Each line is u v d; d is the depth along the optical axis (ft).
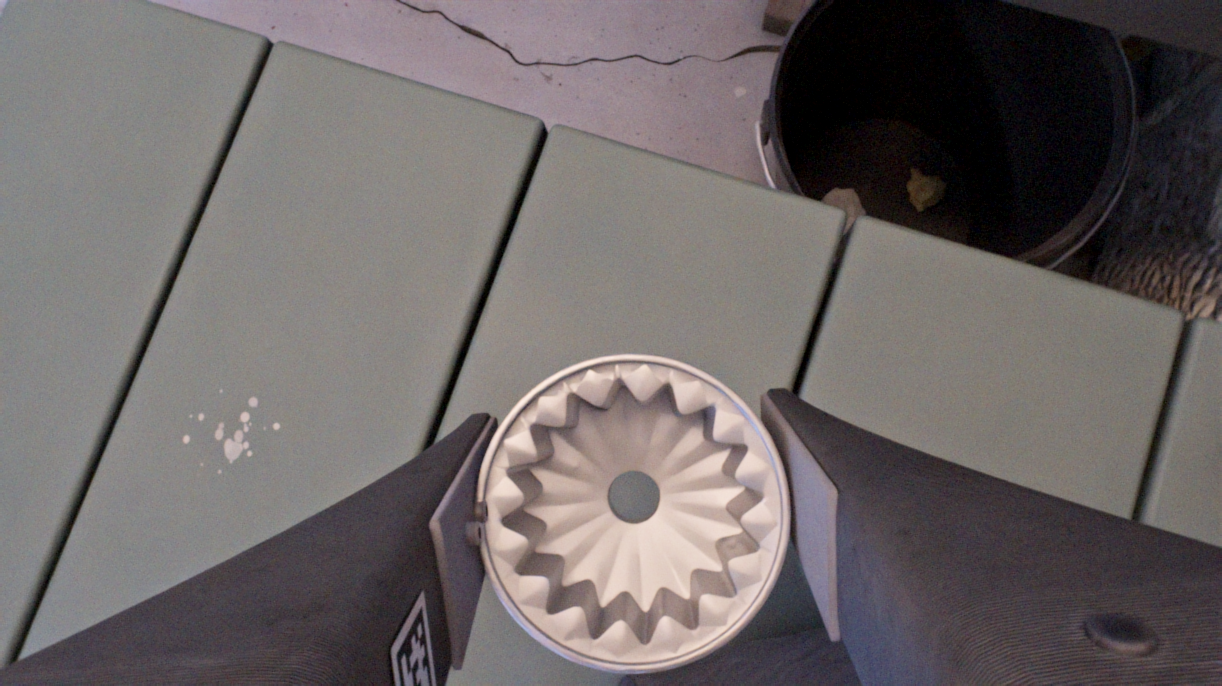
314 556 0.271
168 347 0.864
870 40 2.227
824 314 0.818
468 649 0.792
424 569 0.290
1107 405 0.774
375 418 0.833
